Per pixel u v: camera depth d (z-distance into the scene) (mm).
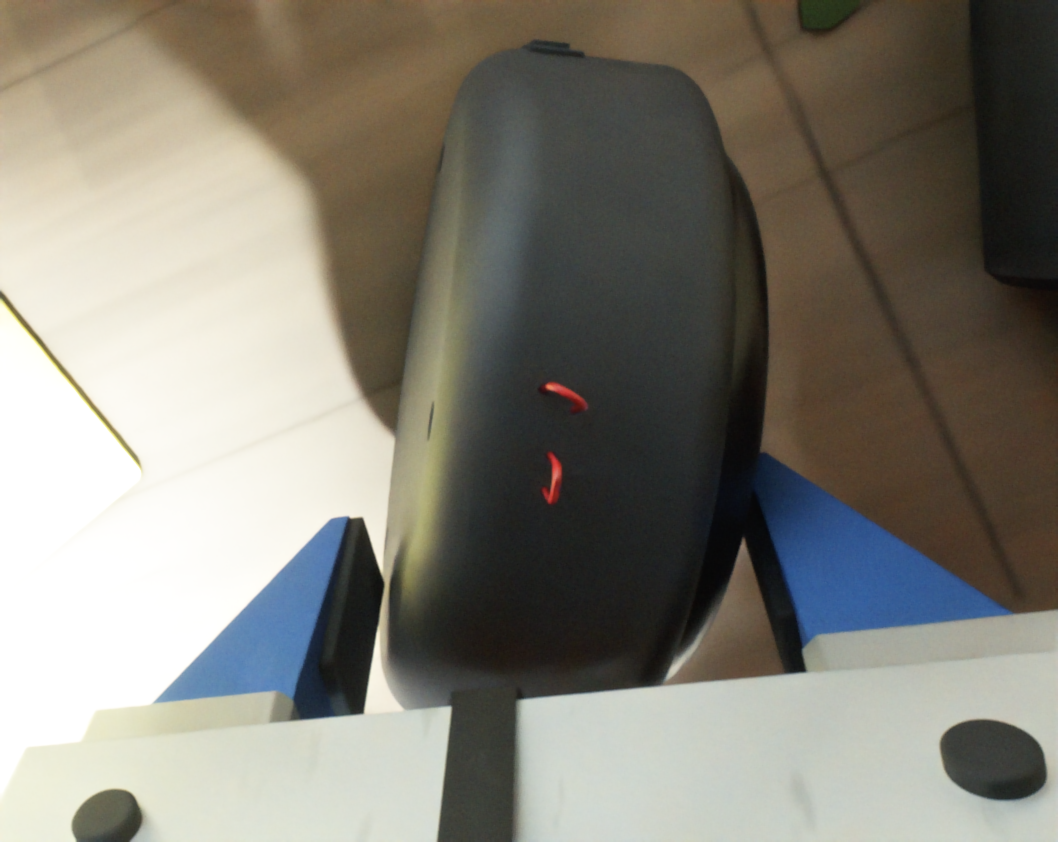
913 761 86
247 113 225
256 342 227
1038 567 209
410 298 222
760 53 212
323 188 224
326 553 164
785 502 143
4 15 231
